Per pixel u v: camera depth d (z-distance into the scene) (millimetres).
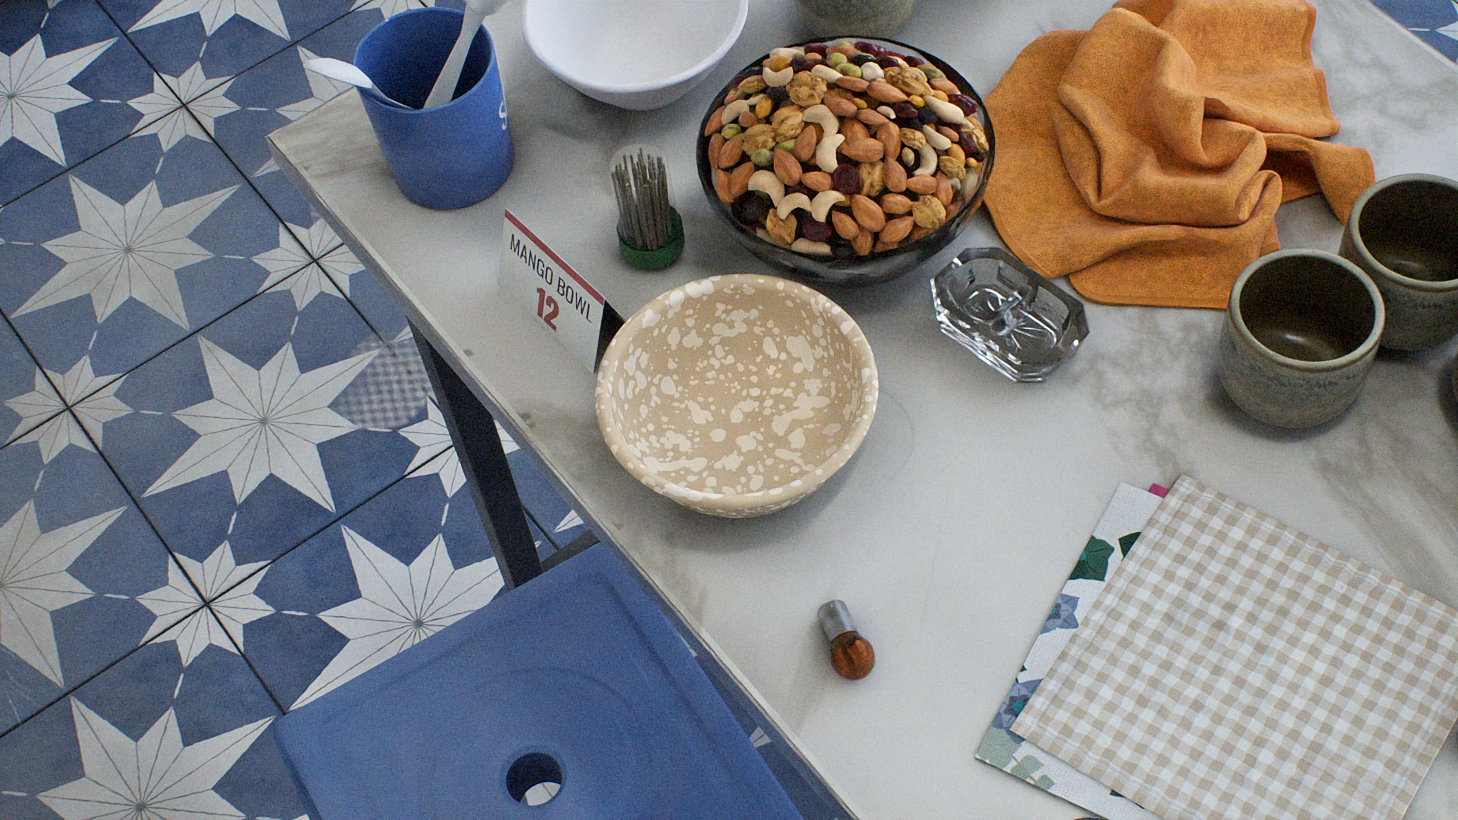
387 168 1218
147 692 1858
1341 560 1023
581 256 1170
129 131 2253
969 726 989
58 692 1864
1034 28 1247
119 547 1948
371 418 2013
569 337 1126
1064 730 981
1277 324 1091
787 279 1151
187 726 1836
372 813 1297
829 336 1086
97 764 1820
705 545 1057
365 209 1202
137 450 2010
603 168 1207
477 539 1926
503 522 1607
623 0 1252
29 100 2290
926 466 1075
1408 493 1046
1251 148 1124
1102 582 1026
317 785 1308
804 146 1060
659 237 1143
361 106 1248
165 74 2299
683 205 1187
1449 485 1047
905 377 1108
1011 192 1163
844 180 1055
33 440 2025
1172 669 995
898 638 1019
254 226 2163
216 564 1930
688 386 1112
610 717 1323
